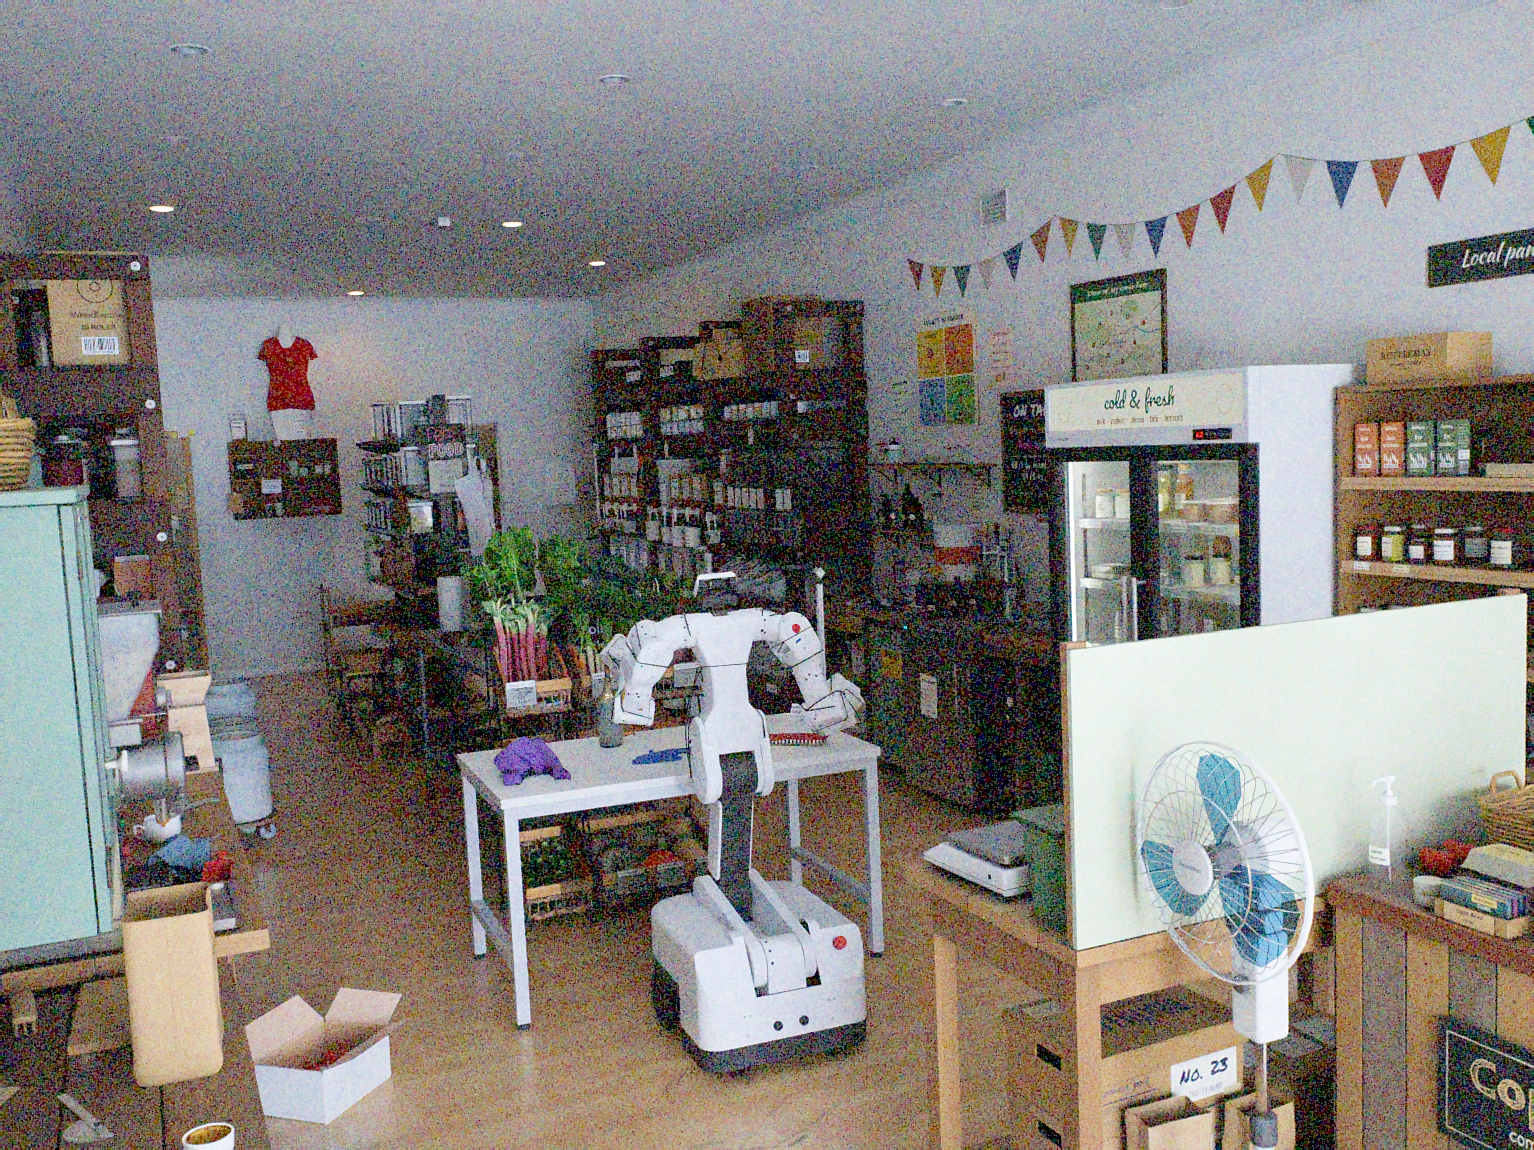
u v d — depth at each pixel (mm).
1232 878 2388
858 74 5387
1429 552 4478
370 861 6299
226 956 2709
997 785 6520
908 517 8007
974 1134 3599
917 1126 3654
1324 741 2734
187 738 4110
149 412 5312
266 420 11826
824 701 4309
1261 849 2323
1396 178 4801
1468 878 2503
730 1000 3909
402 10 4376
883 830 6428
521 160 6685
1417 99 4703
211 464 11671
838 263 8522
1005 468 7052
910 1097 3816
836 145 6665
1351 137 4963
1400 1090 2615
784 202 8180
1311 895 2162
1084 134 6286
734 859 4320
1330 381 4712
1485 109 4476
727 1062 3920
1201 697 2596
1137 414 5085
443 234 8791
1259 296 5422
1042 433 6744
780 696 8426
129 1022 2336
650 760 4721
